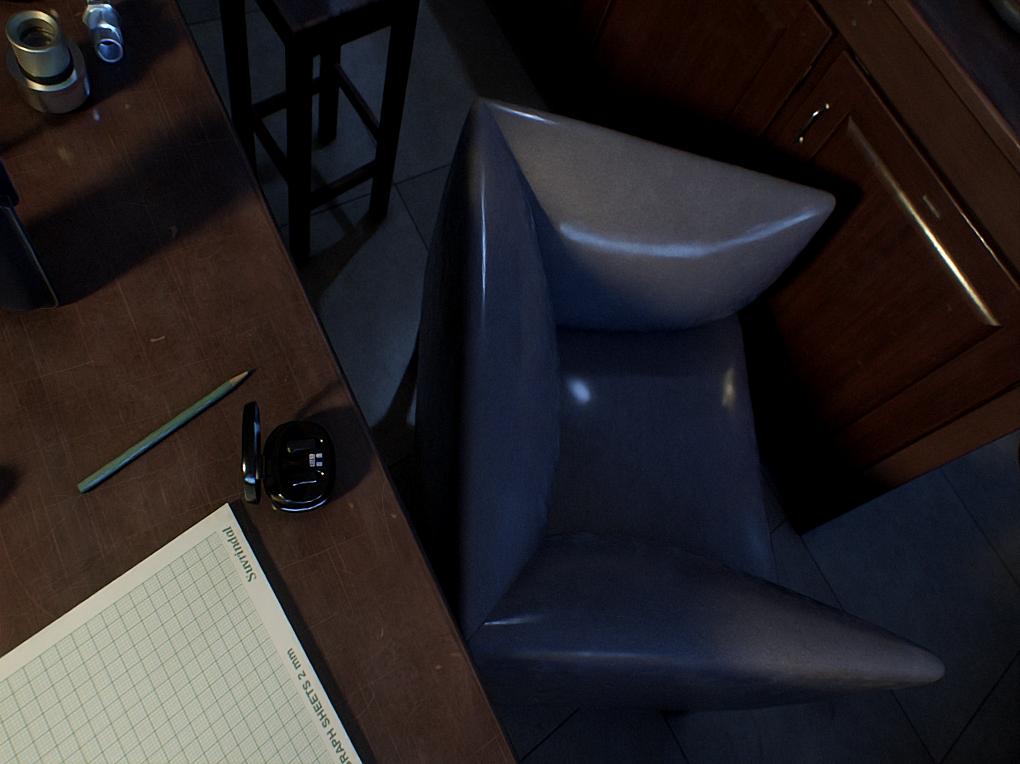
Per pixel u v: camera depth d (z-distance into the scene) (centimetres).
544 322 95.2
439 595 55.0
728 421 121.7
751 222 112.2
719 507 113.7
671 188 107.1
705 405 120.6
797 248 119.3
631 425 113.4
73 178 58.9
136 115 63.0
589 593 78.0
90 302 55.3
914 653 86.5
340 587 52.9
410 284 170.4
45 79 57.9
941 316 126.8
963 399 128.5
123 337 55.1
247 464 47.4
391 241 173.5
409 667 52.2
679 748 146.8
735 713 153.5
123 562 49.0
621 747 143.2
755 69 143.5
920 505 193.2
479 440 79.3
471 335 84.8
